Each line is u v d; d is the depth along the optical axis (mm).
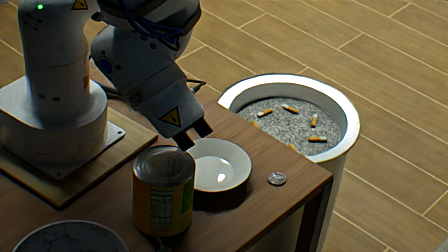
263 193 1090
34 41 968
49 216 1017
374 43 2658
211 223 1036
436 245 1955
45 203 1035
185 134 953
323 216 1190
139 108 950
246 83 1470
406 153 2222
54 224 929
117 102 1215
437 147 2256
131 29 908
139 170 967
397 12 2836
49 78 1004
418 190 2106
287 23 2704
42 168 1066
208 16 2689
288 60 2528
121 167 1102
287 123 1439
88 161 1093
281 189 1099
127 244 993
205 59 2487
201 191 1081
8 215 1012
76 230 942
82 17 975
